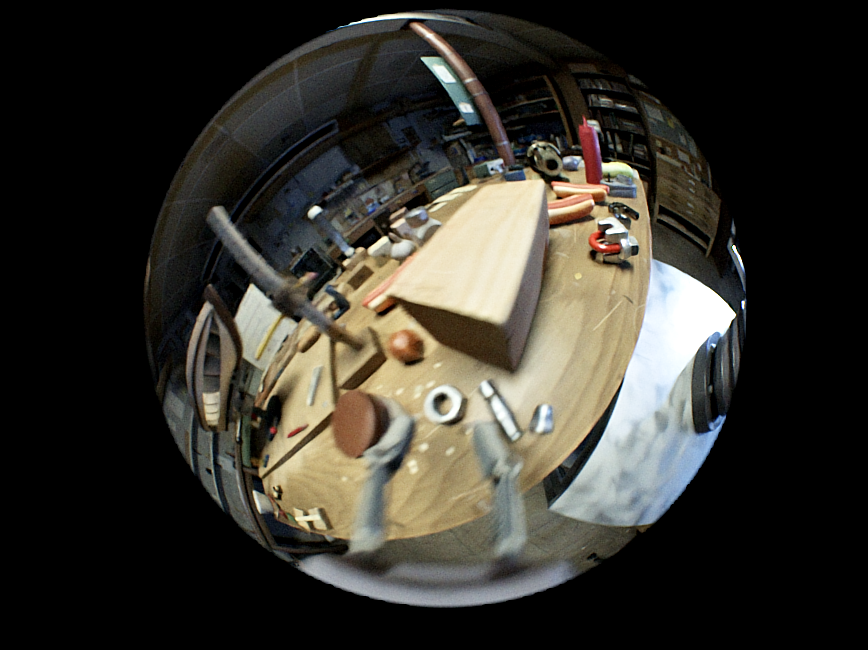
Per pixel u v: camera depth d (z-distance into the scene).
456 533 0.287
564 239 0.181
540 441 0.079
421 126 1.447
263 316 0.425
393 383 0.167
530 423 0.082
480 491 0.069
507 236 0.089
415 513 0.065
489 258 0.084
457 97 0.359
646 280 0.089
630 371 0.137
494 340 0.079
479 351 0.112
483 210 0.129
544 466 0.065
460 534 0.277
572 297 0.133
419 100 1.024
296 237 1.439
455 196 0.553
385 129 1.265
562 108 0.593
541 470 0.064
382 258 0.388
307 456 0.134
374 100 0.808
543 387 0.103
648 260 0.094
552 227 0.207
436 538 0.270
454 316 0.079
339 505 0.072
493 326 0.065
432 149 1.732
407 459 0.106
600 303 0.113
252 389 0.811
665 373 0.085
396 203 1.478
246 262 0.072
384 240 0.376
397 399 0.152
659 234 0.588
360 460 0.116
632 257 0.111
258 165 0.479
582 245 0.160
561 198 0.250
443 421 0.105
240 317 0.346
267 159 0.535
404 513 0.066
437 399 0.126
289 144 0.634
